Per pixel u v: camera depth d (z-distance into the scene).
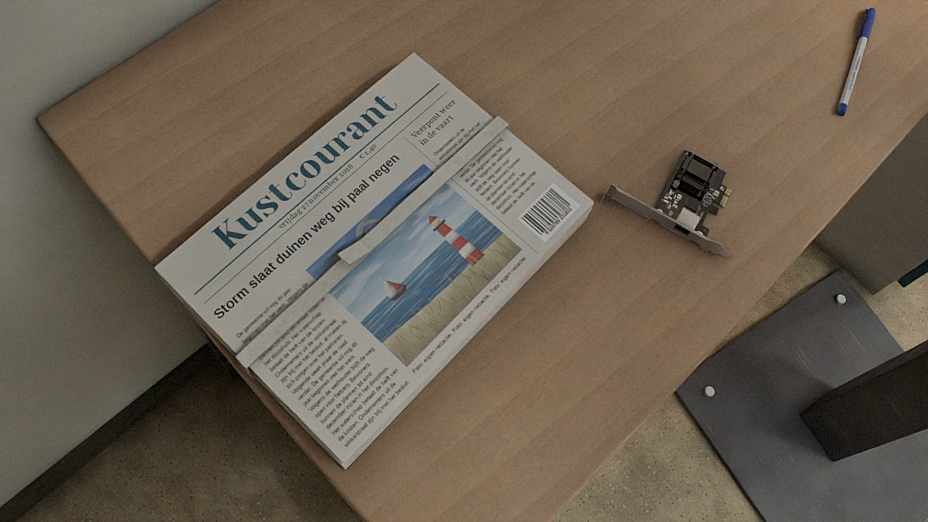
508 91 0.731
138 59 0.713
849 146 0.741
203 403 1.344
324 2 0.756
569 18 0.773
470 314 0.607
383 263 0.618
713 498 1.350
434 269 0.620
